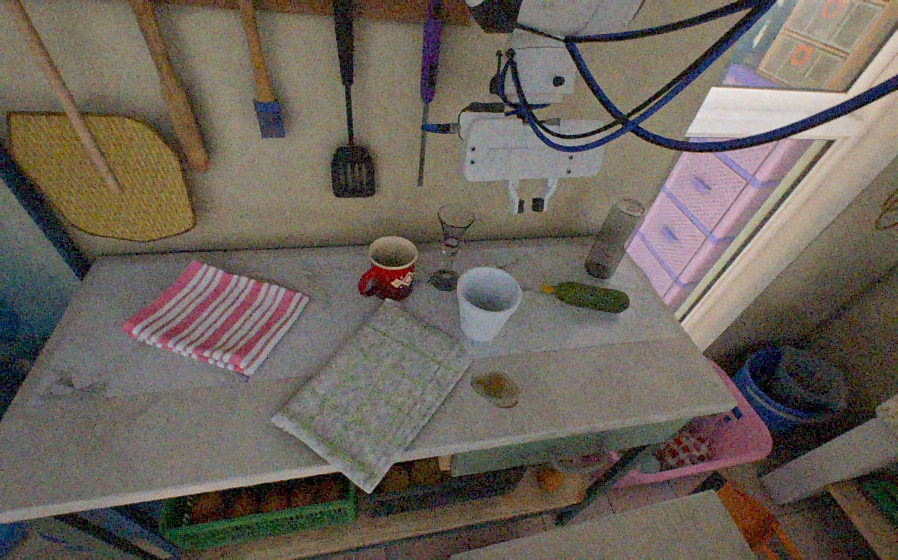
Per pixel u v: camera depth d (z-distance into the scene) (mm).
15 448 516
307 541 989
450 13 574
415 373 638
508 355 701
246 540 962
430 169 770
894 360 1400
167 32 543
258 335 653
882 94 184
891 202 1120
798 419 1386
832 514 1414
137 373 602
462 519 1060
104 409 562
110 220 660
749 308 1406
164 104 605
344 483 1078
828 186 1138
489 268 703
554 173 529
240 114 635
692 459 1422
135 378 597
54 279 789
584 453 740
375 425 572
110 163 595
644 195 924
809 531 1366
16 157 565
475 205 853
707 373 721
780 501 1396
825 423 1624
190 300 691
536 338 733
